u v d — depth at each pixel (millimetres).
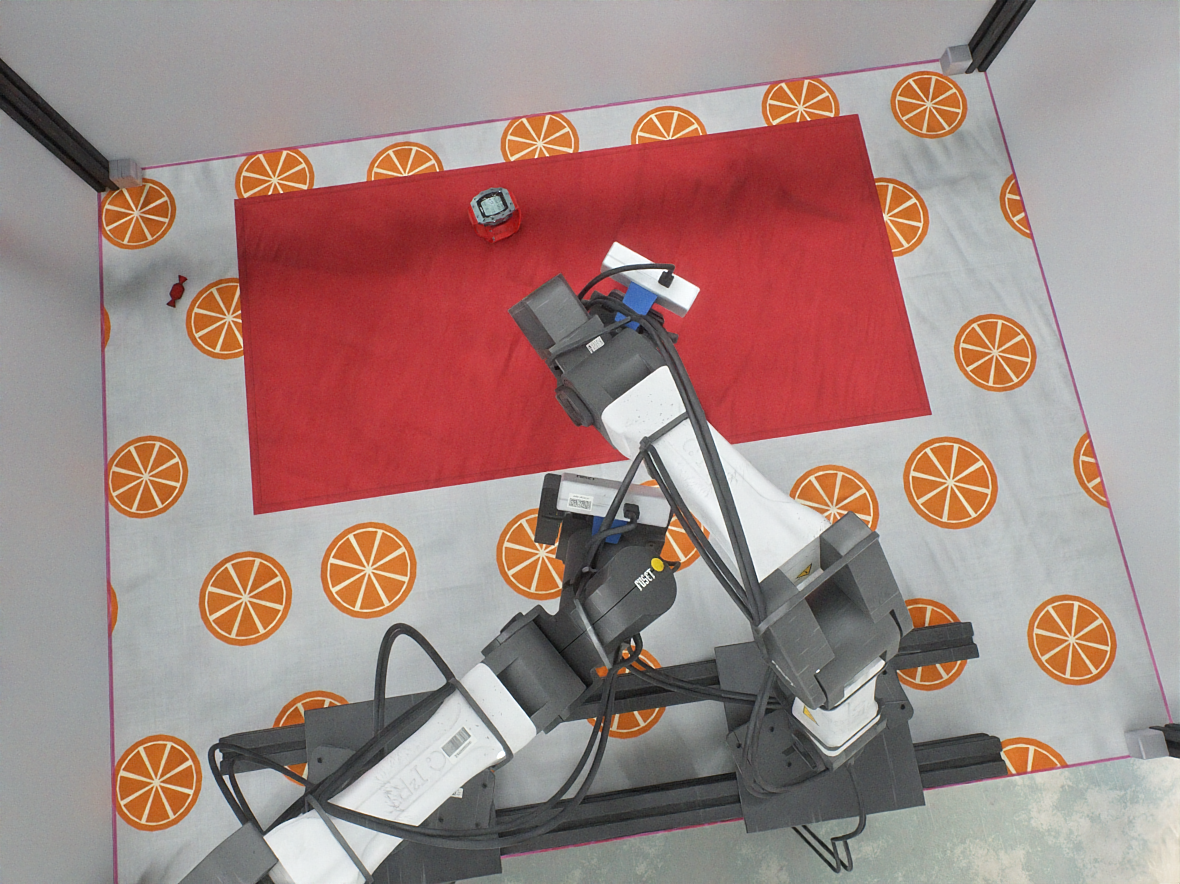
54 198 995
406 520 1001
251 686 960
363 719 907
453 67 1004
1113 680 957
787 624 512
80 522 952
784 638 516
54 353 950
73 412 970
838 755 748
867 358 1041
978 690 955
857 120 1113
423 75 1010
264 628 974
